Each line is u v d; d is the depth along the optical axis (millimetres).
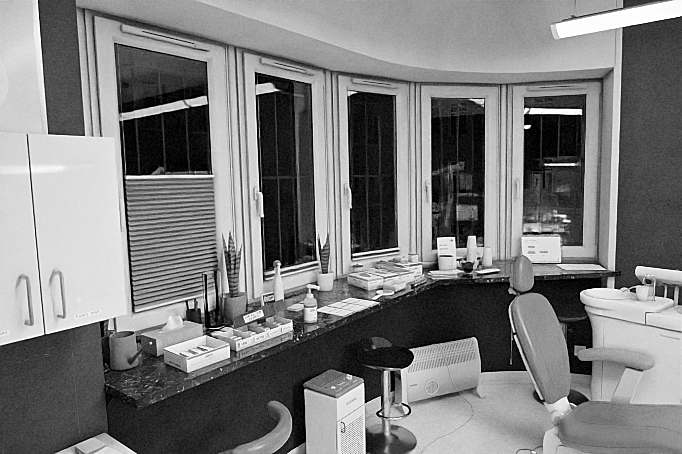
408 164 3802
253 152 2758
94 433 1709
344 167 3403
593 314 2877
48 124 1548
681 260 3238
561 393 2681
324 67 3208
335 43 2683
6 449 1491
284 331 2257
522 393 3786
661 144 3247
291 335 2223
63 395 1620
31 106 1495
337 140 3375
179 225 2405
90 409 1695
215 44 2541
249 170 2741
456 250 3967
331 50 2785
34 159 1282
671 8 2664
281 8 2343
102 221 1435
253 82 2735
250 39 2528
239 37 2487
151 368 1863
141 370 1845
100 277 1437
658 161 3267
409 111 3774
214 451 2429
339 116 3348
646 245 3358
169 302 2371
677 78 3156
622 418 2368
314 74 3106
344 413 2680
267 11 2272
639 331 2671
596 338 2884
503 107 3933
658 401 2618
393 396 3670
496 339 3950
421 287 3133
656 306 2616
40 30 1516
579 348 3857
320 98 3200
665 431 2104
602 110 3774
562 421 2490
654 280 2717
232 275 2482
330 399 2651
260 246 2833
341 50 2791
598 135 3815
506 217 4031
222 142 2582
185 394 2278
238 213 2710
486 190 3978
